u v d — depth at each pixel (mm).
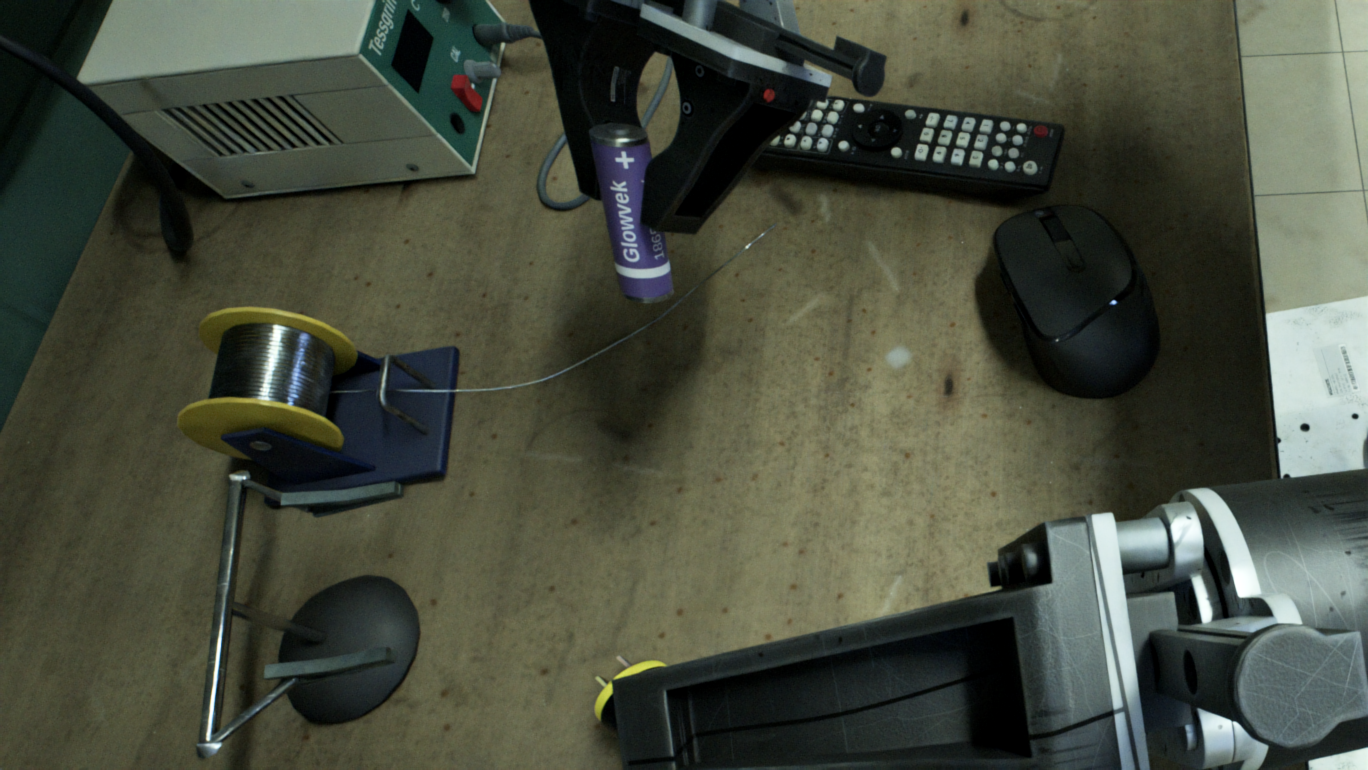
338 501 427
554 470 512
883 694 153
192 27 506
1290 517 173
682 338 543
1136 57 624
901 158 565
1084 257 513
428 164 571
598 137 342
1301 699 99
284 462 479
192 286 557
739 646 475
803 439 519
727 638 477
